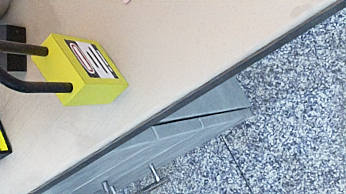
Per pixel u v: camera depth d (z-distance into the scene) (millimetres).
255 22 230
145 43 259
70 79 226
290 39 241
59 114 289
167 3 252
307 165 939
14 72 306
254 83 986
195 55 245
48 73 232
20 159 305
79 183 484
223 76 245
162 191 1097
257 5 229
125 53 266
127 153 444
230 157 1015
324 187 926
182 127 548
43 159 296
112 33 269
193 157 1057
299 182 948
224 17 237
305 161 941
